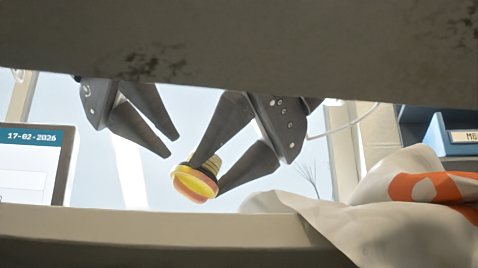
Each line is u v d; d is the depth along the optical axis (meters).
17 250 0.387
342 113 1.500
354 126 1.434
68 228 0.383
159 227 0.389
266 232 0.391
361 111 1.418
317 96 0.098
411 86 0.097
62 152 0.999
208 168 0.631
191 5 0.084
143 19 0.086
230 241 0.385
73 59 0.091
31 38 0.088
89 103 0.693
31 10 0.084
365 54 0.092
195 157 0.617
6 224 0.380
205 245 0.382
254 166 0.666
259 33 0.088
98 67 0.093
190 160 0.619
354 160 1.406
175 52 0.091
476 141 1.144
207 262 0.394
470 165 1.136
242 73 0.094
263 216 0.399
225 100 0.616
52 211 0.391
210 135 0.617
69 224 0.385
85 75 0.094
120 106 0.686
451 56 0.092
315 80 0.096
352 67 0.094
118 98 0.678
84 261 0.395
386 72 0.095
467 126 1.381
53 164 0.981
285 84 0.096
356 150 1.404
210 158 0.638
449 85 0.097
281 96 0.636
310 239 0.389
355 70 0.094
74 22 0.086
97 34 0.088
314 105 0.664
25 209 0.390
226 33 0.088
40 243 0.377
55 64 0.092
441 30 0.089
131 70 0.093
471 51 0.092
